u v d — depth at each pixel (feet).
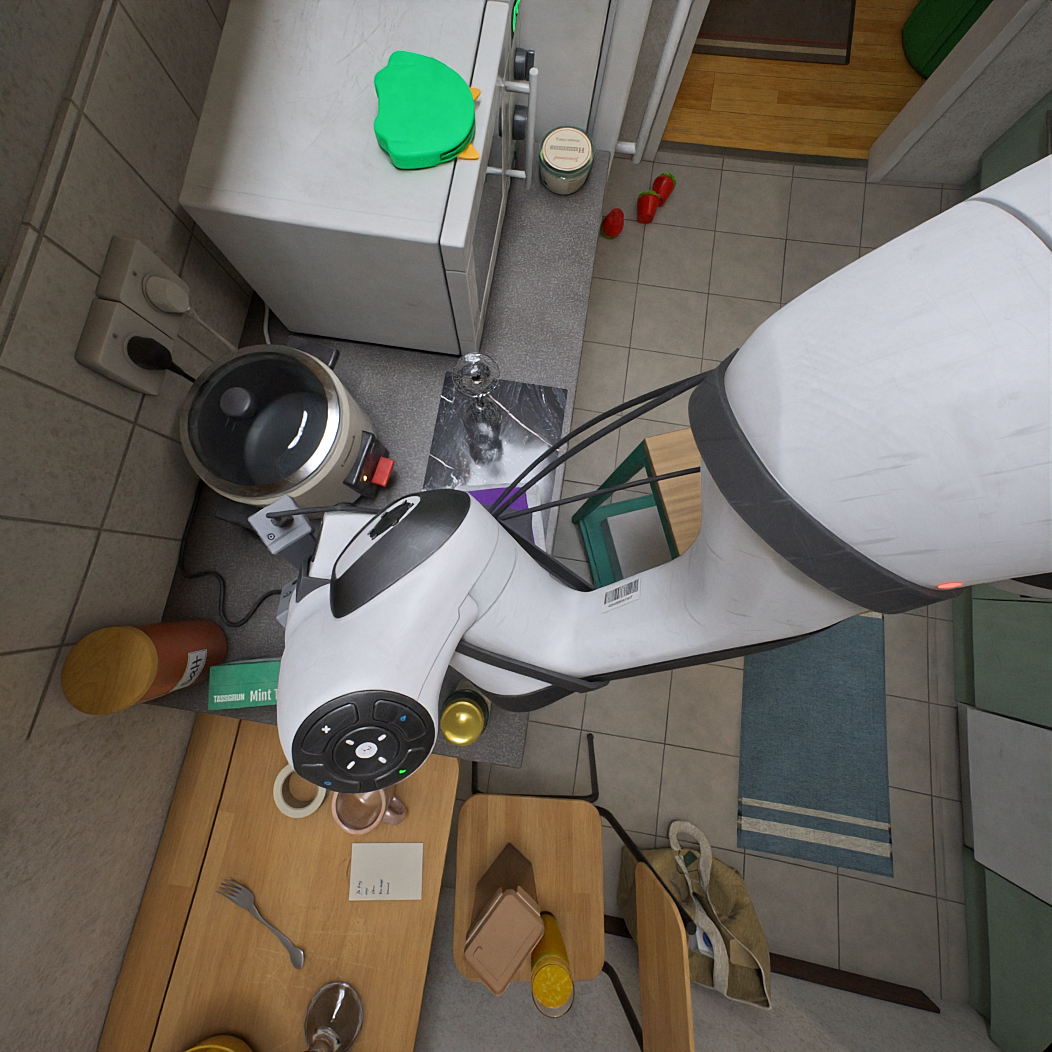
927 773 4.841
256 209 1.616
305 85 1.698
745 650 0.685
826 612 0.520
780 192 6.008
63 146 1.529
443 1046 3.197
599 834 3.391
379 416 2.390
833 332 0.384
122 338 1.704
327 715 0.643
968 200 0.387
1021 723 4.168
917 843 4.736
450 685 2.165
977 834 4.392
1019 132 5.201
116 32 1.653
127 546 1.967
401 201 1.618
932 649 5.044
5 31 1.373
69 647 1.793
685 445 2.434
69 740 1.903
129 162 1.744
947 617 5.099
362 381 2.424
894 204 5.956
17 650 1.615
